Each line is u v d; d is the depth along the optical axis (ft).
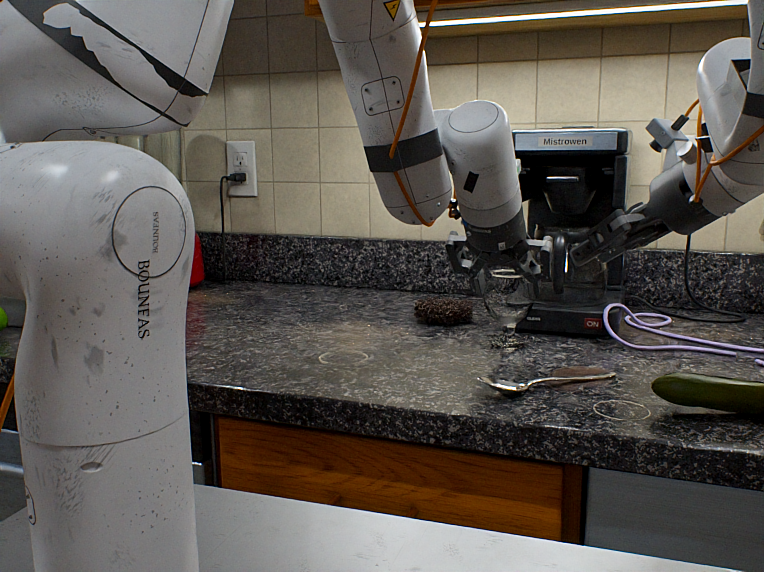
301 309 4.073
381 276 4.627
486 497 2.527
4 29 1.373
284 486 2.828
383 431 2.547
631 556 1.800
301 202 4.779
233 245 4.983
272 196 4.848
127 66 1.256
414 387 2.723
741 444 2.177
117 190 1.177
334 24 2.109
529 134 3.320
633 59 3.904
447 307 3.667
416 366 2.986
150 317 1.265
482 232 2.767
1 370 3.175
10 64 1.371
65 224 1.146
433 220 2.500
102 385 1.235
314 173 4.706
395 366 2.988
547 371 2.906
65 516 1.274
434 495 2.599
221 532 1.928
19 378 1.259
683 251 3.958
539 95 4.113
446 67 4.273
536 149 3.321
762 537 2.232
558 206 3.487
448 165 2.621
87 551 1.285
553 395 2.622
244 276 4.997
